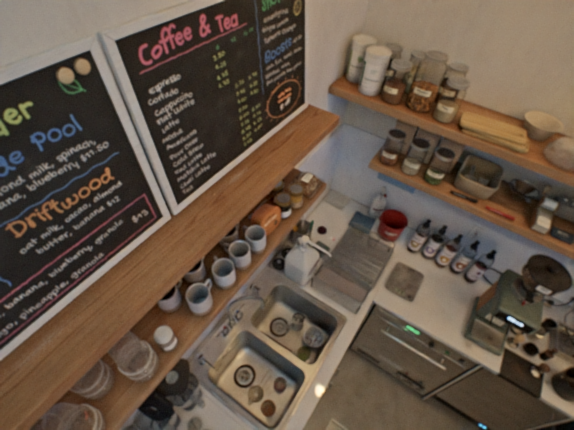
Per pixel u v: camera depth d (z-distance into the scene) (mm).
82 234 700
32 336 680
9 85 492
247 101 995
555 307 1842
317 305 1798
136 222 815
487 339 1662
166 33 682
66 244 677
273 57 1017
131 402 929
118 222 769
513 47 1291
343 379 2394
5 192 544
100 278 778
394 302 1828
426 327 1738
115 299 745
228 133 979
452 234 2032
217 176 1006
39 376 630
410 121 1428
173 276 795
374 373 2430
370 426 2200
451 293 1879
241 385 1709
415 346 1936
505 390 1688
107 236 757
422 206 2032
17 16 472
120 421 899
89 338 684
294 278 1852
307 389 1515
